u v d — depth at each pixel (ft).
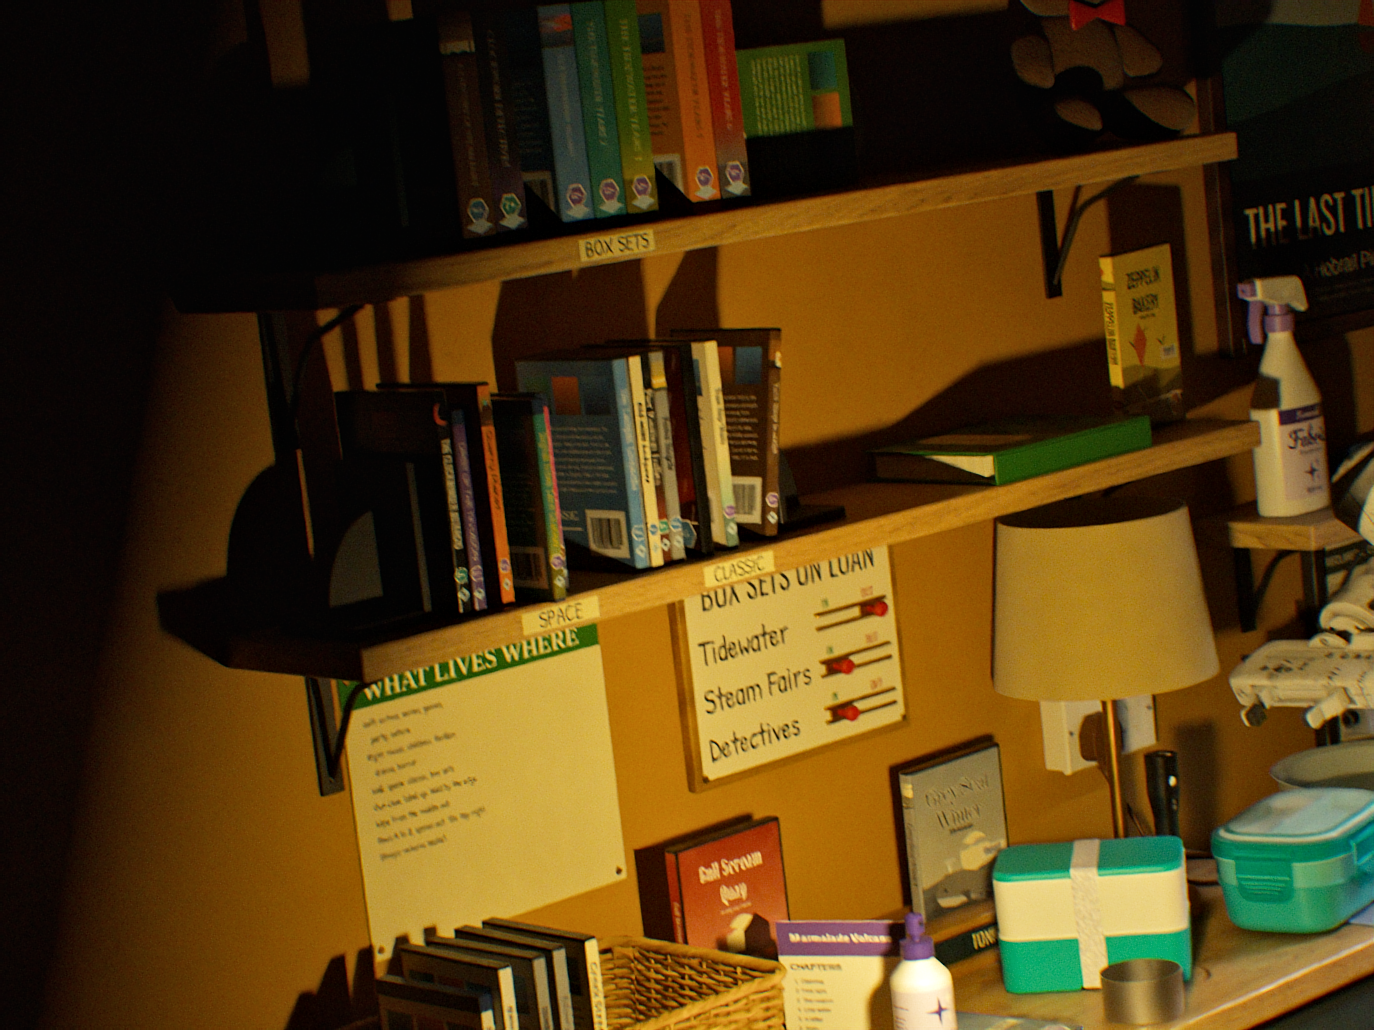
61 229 8.712
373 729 9.470
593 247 9.160
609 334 10.047
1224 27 11.993
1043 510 11.205
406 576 8.988
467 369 9.671
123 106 8.830
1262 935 10.710
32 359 8.665
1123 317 11.124
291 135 9.210
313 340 9.040
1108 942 10.283
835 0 10.664
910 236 10.944
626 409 9.356
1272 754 12.397
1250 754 12.304
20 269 8.631
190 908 9.068
